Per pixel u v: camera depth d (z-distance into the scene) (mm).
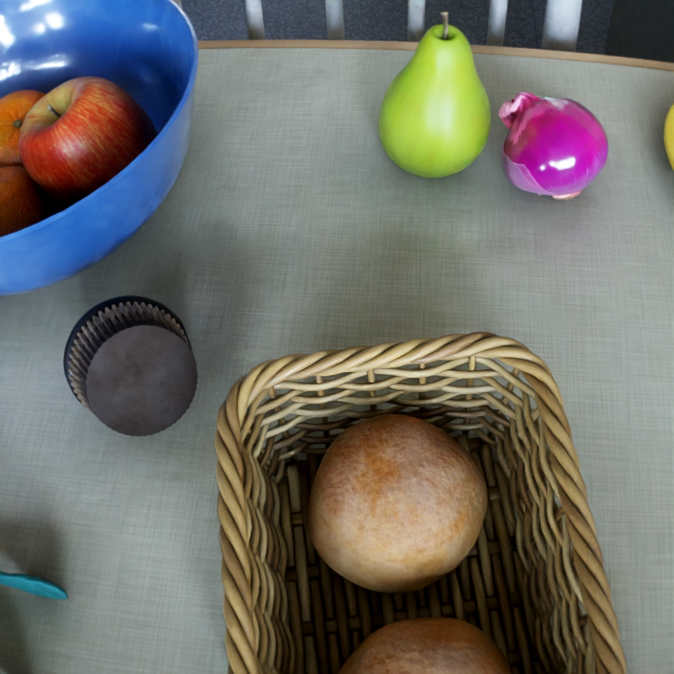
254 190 494
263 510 352
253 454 359
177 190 498
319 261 461
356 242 467
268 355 430
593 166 436
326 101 533
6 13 484
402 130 450
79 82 429
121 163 430
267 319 443
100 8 484
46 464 404
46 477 400
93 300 457
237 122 528
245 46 573
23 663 349
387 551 323
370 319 439
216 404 417
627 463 384
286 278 457
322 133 517
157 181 409
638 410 399
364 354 346
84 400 373
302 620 352
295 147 512
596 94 525
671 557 357
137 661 348
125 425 374
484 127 452
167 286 459
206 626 356
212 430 409
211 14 1813
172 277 462
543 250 456
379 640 304
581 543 296
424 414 377
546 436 325
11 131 466
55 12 491
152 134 451
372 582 334
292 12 1794
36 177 430
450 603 350
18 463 405
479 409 380
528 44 1688
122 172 372
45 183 431
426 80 428
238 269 462
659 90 526
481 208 475
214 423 411
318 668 340
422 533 322
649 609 345
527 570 349
